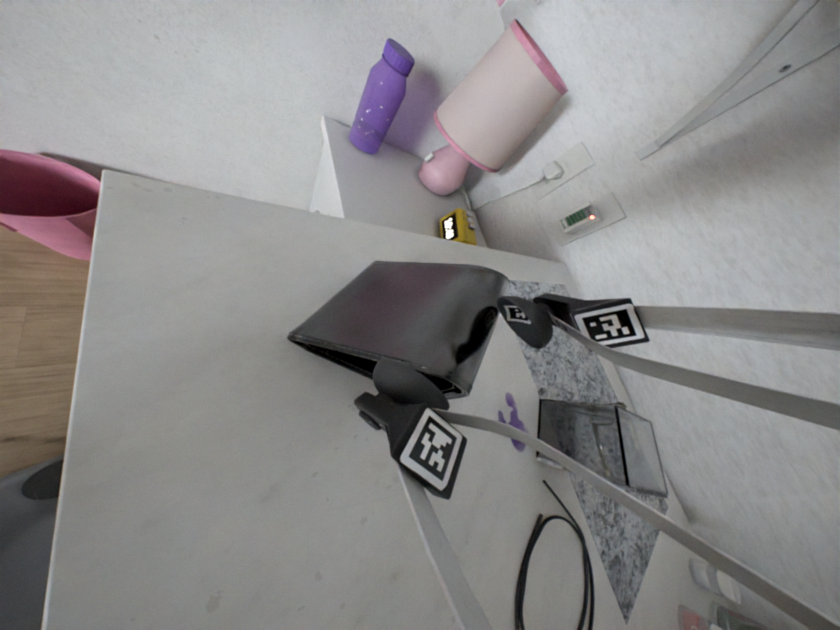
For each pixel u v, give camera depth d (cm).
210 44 36.0
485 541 17.3
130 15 32.1
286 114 47.5
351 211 42.0
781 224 28.9
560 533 21.4
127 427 10.3
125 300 11.8
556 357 32.3
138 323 11.7
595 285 45.5
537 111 39.3
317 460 13.6
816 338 5.1
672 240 36.6
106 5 31.0
